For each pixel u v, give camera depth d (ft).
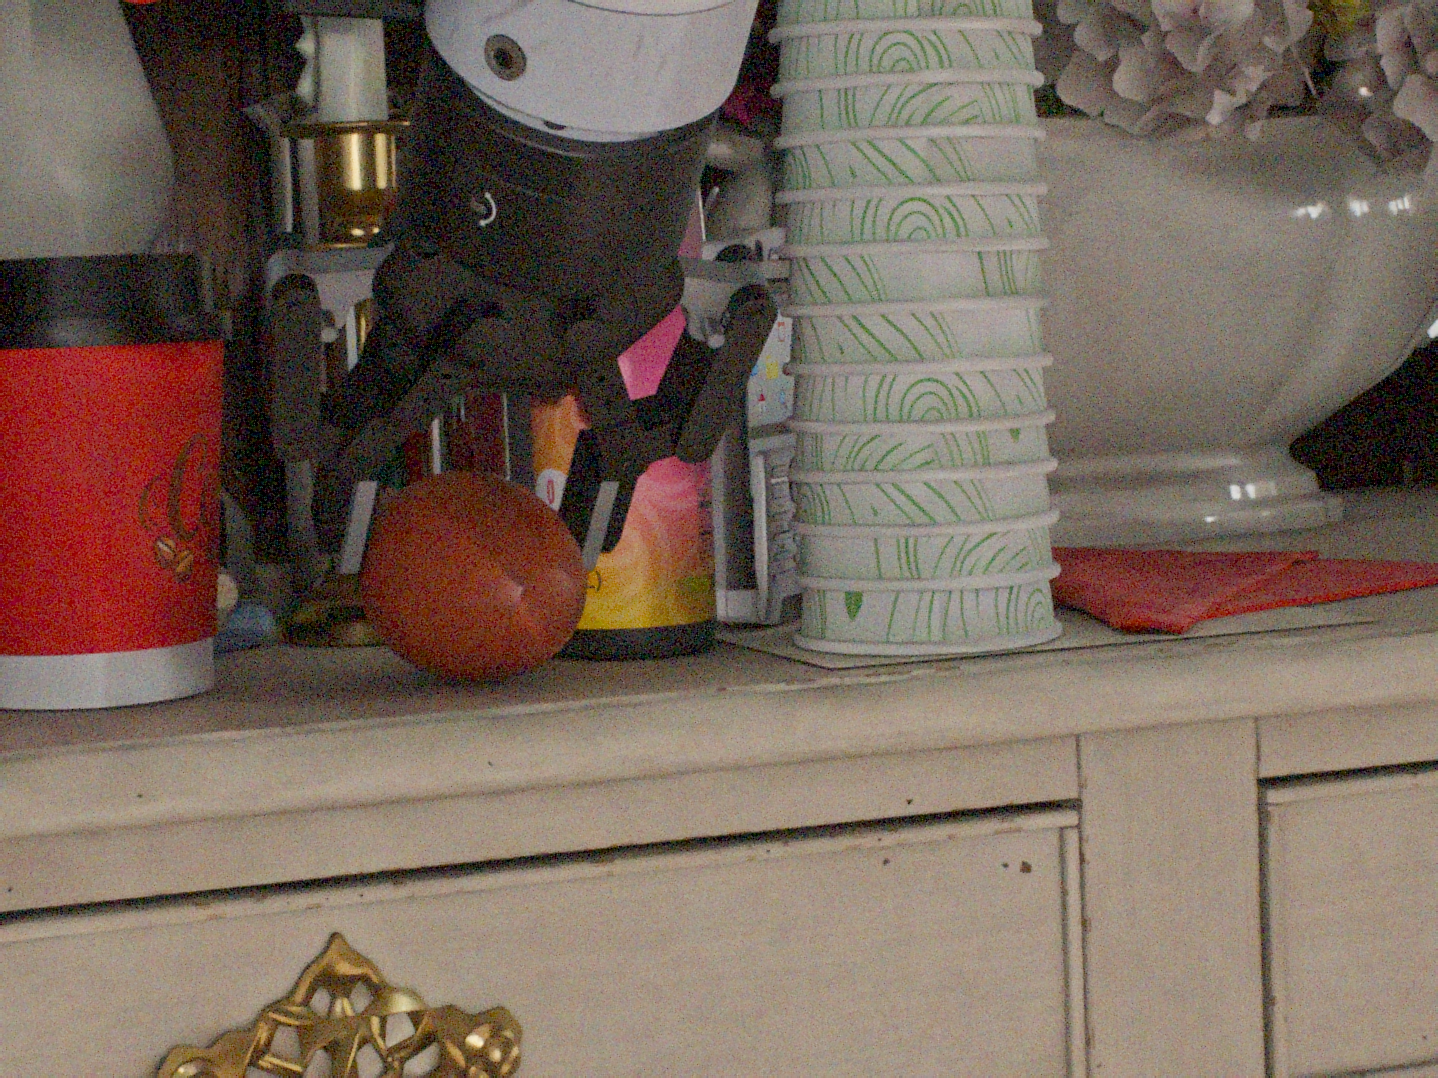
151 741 2.644
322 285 2.672
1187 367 4.037
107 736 2.665
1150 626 3.059
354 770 2.671
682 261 2.782
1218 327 4.023
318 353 2.691
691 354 2.859
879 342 2.959
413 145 2.607
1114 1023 3.022
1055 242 3.929
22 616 2.829
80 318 2.780
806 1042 2.913
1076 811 2.987
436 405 2.743
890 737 2.846
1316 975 3.102
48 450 2.799
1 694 2.859
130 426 2.815
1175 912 3.038
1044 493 3.044
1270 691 2.980
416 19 2.753
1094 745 2.996
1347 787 3.089
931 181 2.938
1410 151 3.910
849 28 2.932
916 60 2.929
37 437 2.798
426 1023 2.779
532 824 2.805
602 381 2.772
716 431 2.871
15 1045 2.657
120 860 2.677
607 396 2.785
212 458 2.903
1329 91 3.924
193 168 4.497
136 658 2.849
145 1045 2.696
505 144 2.512
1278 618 3.162
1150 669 2.943
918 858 2.942
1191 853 3.040
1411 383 5.230
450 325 2.710
